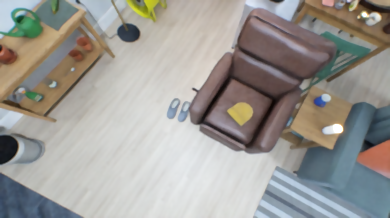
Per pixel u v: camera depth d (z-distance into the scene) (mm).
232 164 1956
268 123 1499
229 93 1647
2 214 1699
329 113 1566
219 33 2322
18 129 1874
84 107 1973
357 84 2300
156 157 1909
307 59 1225
